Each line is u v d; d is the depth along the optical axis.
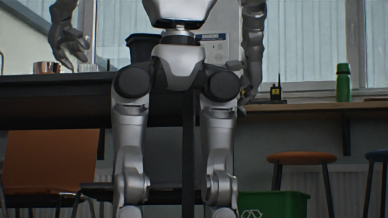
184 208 2.604
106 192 3.276
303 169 4.994
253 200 4.146
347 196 4.918
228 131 2.484
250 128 5.203
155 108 3.179
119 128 2.436
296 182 4.991
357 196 4.912
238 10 5.361
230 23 5.355
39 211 5.256
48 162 3.824
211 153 2.477
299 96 5.163
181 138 3.620
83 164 3.774
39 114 3.322
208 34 5.315
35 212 5.255
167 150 3.609
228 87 2.475
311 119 5.126
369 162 4.550
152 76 2.454
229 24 5.355
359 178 4.925
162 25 2.571
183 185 2.618
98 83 2.736
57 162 3.812
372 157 4.546
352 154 5.058
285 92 5.333
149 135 3.648
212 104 2.540
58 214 3.345
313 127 5.132
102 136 5.365
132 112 2.450
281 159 4.654
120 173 2.397
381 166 4.913
